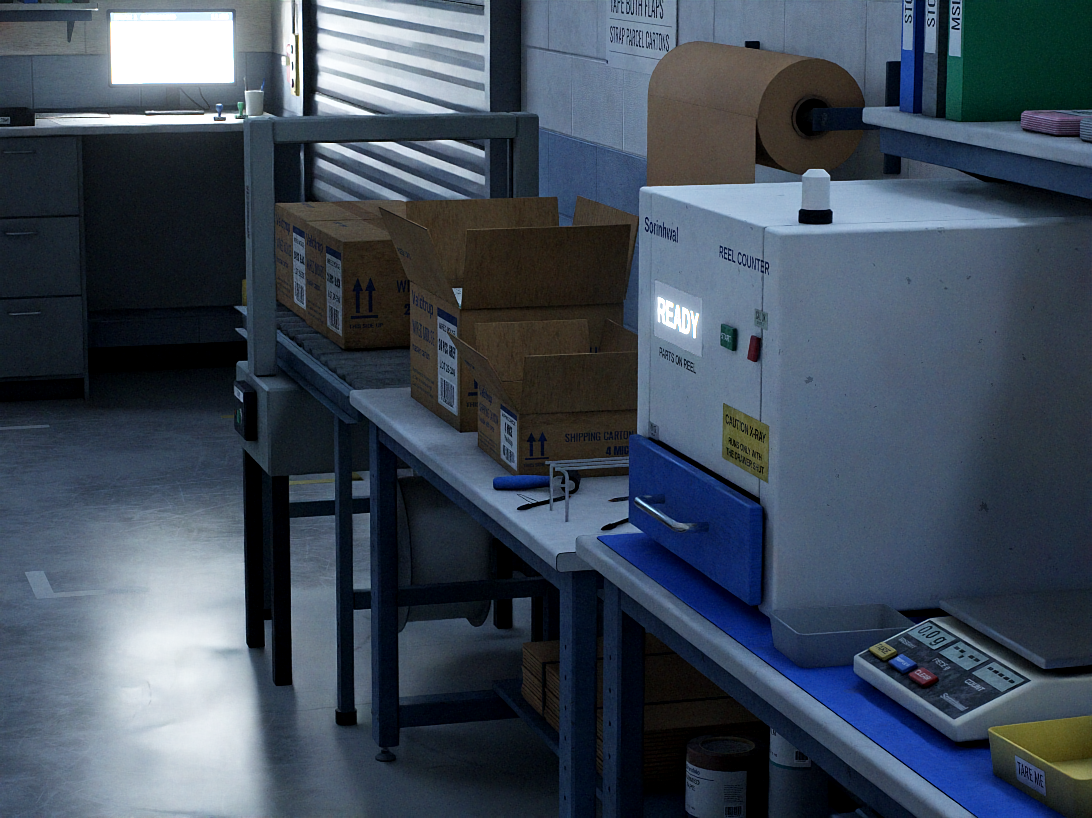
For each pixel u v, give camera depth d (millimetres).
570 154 6800
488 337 5123
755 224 3496
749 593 3523
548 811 5477
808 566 3506
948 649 3193
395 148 8365
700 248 3698
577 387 4803
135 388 10167
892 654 3230
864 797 3133
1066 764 2969
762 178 5538
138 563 7504
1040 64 3801
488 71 7177
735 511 3555
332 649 6651
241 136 10452
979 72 3776
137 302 10451
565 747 4425
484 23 7191
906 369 3496
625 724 4018
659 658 5618
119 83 10194
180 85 10237
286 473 6245
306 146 9605
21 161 9686
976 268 3499
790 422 3463
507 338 5131
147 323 10517
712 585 3753
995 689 3051
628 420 4855
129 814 5454
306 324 6622
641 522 3933
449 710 5795
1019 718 3032
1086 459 3593
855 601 3534
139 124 9774
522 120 6418
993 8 3765
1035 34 3791
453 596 6068
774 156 4865
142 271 10435
